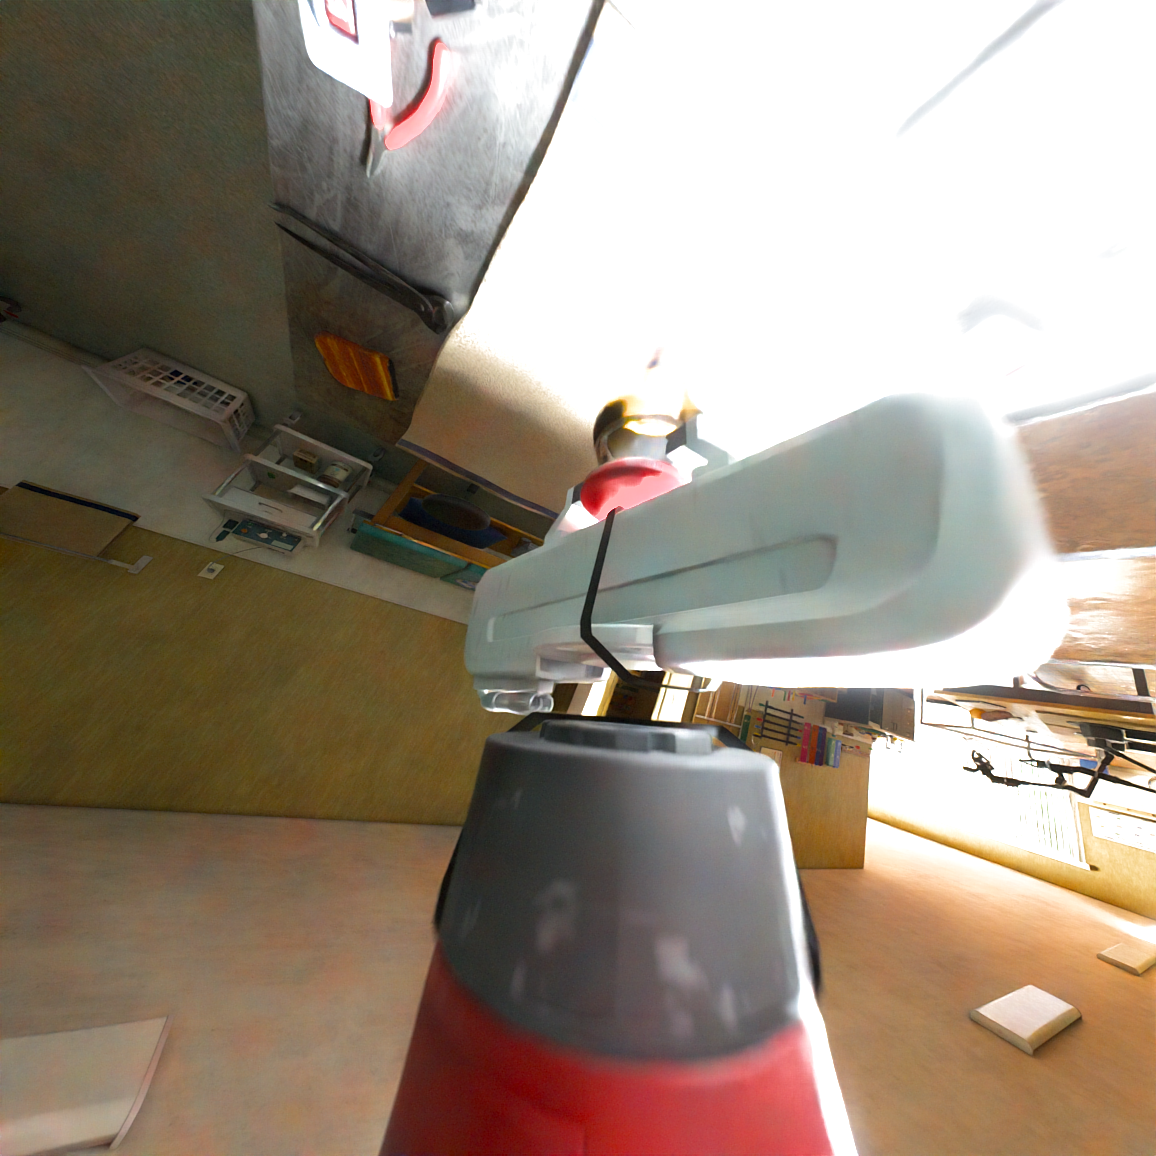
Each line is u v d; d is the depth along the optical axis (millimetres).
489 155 309
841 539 76
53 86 956
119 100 950
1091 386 1032
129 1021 1023
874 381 404
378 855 2092
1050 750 3416
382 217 374
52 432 2010
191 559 2213
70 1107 794
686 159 277
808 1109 62
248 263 1315
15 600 1859
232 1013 1108
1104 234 267
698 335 405
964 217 276
